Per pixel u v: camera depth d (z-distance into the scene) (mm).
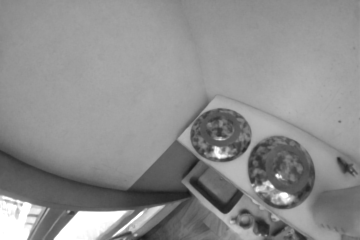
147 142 450
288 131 275
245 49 252
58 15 95
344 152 121
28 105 125
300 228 110
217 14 219
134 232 840
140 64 285
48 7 71
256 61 254
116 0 152
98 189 346
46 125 172
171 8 242
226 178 284
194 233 1059
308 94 179
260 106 363
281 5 99
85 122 248
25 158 139
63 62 153
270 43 184
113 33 196
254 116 366
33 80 118
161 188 776
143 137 422
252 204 524
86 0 114
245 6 155
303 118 231
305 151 199
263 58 230
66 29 123
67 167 245
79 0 105
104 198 331
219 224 1035
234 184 264
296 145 220
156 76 339
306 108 205
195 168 841
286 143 237
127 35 220
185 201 1389
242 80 348
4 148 87
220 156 317
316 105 172
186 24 304
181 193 1219
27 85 111
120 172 417
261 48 213
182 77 416
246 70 304
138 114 361
